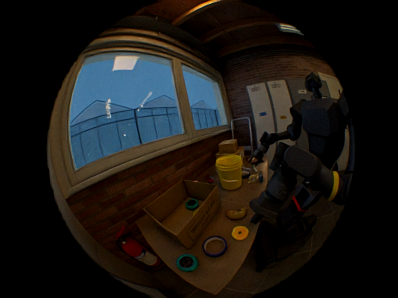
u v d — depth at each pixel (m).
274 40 0.456
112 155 0.415
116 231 0.289
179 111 0.871
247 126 1.742
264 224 0.627
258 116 1.190
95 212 0.220
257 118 1.209
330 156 0.119
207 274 0.114
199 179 0.824
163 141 0.708
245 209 0.372
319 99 0.120
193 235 0.260
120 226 0.328
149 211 0.352
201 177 0.853
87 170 0.256
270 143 0.605
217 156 0.974
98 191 0.284
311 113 0.191
